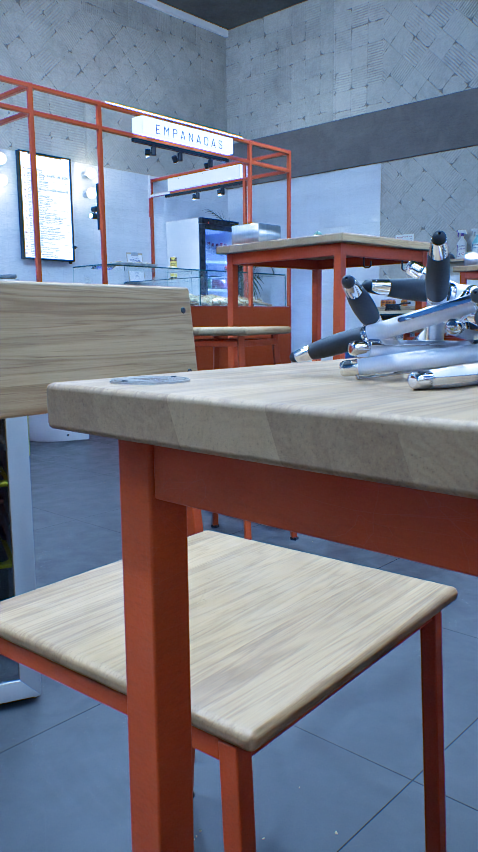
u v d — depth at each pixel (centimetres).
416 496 30.9
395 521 31.7
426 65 717.6
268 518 36.8
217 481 39.1
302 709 61.3
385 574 90.7
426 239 737.7
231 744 58.4
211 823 113.9
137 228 808.1
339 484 33.6
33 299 87.6
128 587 45.2
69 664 70.0
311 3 796.5
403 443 27.3
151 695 44.8
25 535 144.8
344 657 68.7
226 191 906.6
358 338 43.5
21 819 115.5
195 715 59.8
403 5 726.8
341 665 67.2
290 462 31.2
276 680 64.5
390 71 743.8
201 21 845.2
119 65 771.1
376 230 774.6
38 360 87.8
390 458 27.8
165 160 828.6
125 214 794.2
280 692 62.5
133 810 47.5
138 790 46.9
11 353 85.0
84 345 93.2
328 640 72.4
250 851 59.7
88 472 377.3
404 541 31.5
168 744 45.7
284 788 122.1
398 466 27.6
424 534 30.8
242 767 58.5
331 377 45.2
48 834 112.0
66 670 71.6
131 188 797.2
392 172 754.7
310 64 806.2
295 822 113.9
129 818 115.3
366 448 28.5
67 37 722.2
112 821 114.7
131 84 784.5
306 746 133.9
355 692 152.9
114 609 80.8
